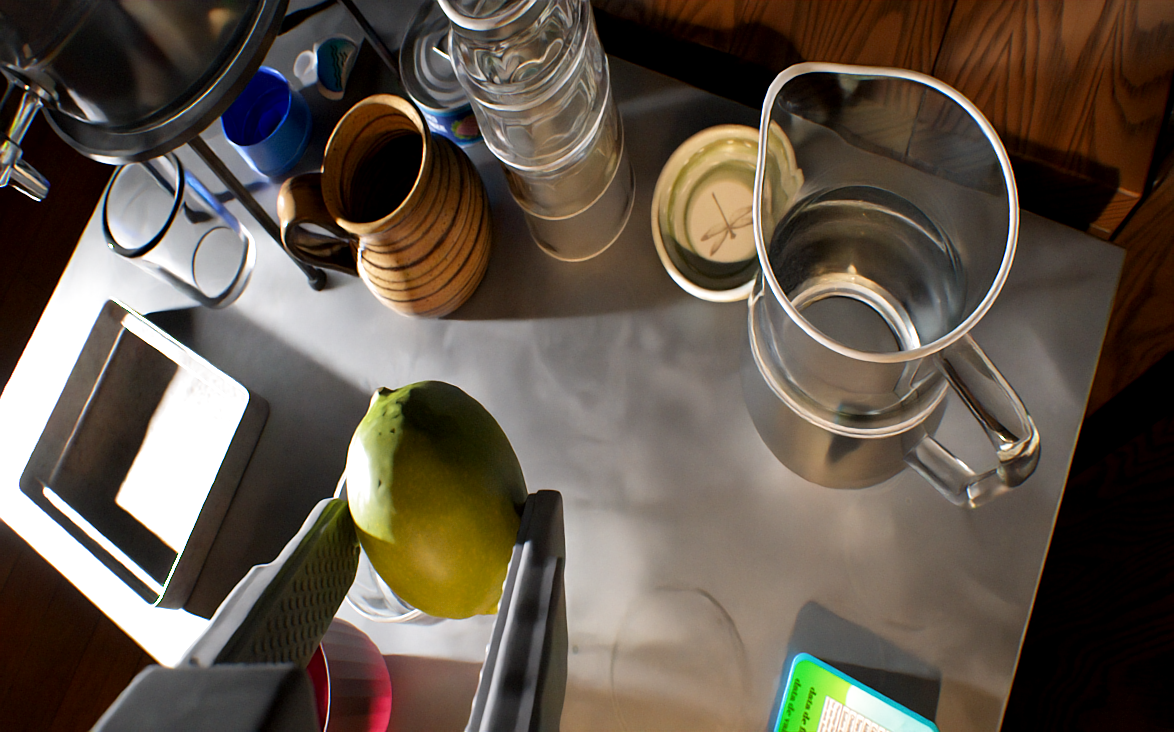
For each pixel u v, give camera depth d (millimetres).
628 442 479
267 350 565
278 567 225
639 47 630
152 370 585
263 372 561
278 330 567
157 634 528
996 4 532
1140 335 587
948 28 537
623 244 514
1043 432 421
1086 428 745
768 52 568
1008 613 403
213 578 528
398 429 243
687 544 454
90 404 591
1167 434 537
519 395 505
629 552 462
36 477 565
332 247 508
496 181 551
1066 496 710
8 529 1718
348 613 497
